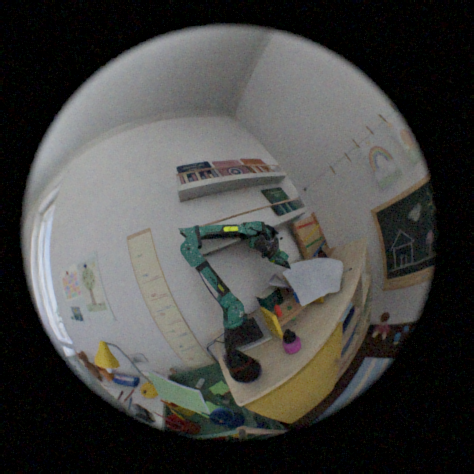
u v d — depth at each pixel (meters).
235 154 0.853
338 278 0.309
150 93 0.438
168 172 0.638
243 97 0.825
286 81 0.349
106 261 0.387
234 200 0.699
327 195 0.678
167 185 0.610
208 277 0.357
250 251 0.628
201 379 0.259
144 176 0.583
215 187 0.618
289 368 0.126
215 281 0.359
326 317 0.224
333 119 0.330
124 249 0.443
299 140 0.673
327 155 0.539
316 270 0.367
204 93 0.720
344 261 0.440
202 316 0.462
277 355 0.189
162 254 0.501
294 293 0.335
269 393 0.078
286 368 0.130
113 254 0.413
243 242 0.633
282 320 0.277
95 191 0.441
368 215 0.408
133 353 0.259
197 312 0.463
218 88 0.692
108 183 0.490
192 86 0.574
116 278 0.386
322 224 0.798
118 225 0.461
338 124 0.325
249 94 0.736
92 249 0.364
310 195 0.821
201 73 0.426
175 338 0.379
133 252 0.451
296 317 0.317
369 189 0.351
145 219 0.520
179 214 0.582
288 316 0.281
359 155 0.320
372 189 0.329
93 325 0.212
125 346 0.260
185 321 0.427
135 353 0.265
